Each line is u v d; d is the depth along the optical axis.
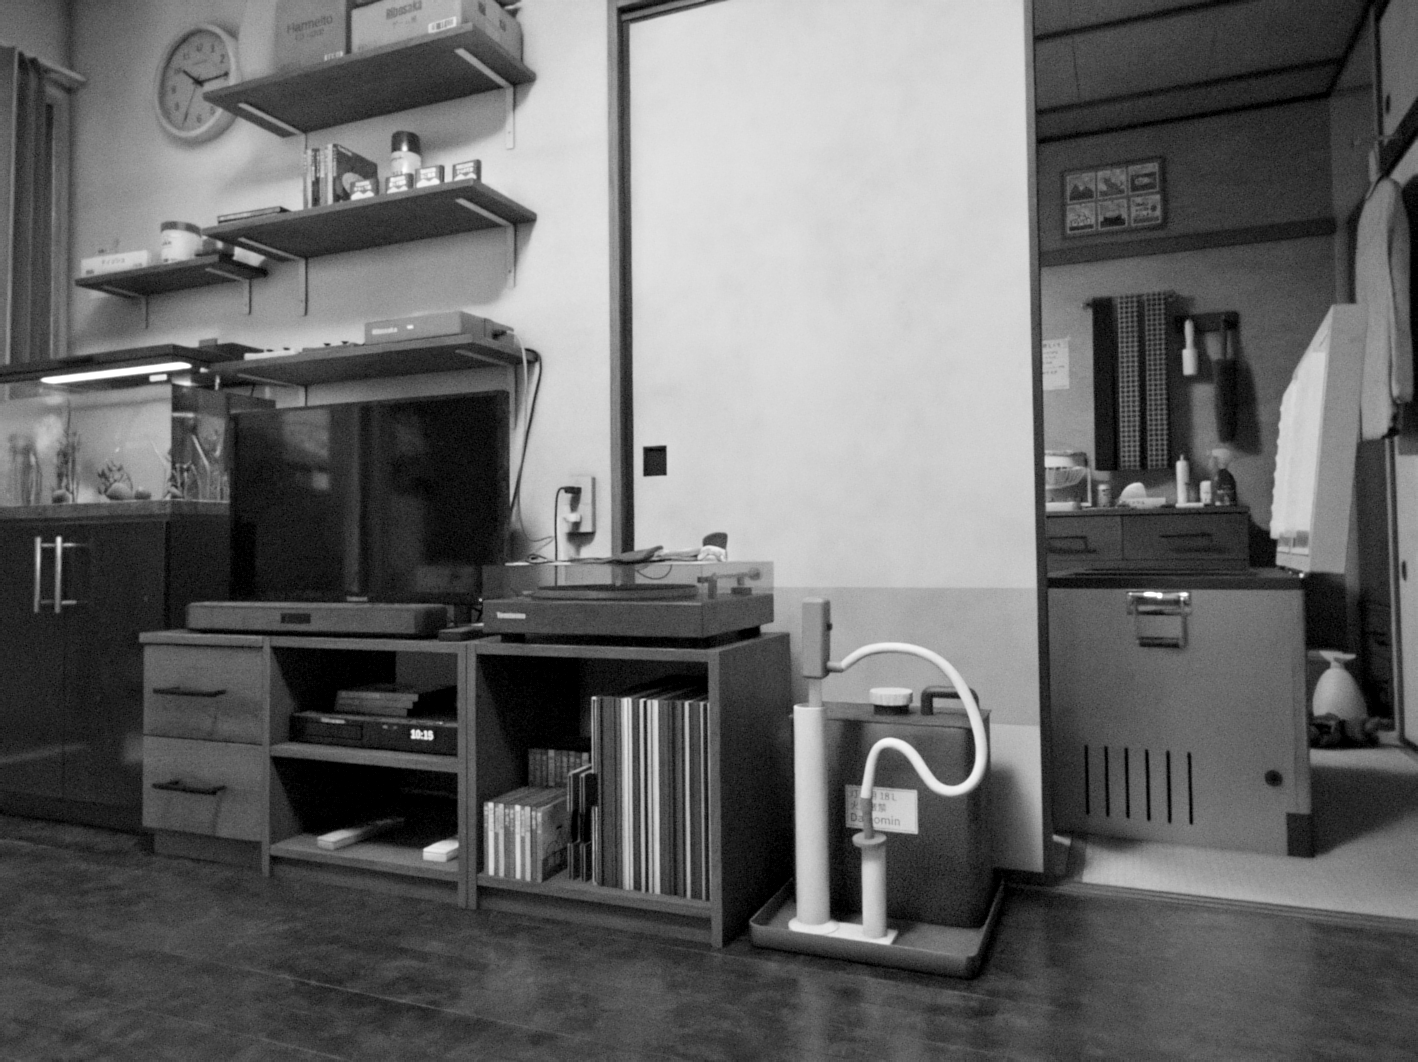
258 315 2.538
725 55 2.070
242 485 2.214
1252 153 3.889
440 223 2.225
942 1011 1.314
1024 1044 1.225
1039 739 1.792
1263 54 3.487
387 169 2.387
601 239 2.151
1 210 2.553
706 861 1.569
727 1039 1.246
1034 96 1.824
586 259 2.165
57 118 2.805
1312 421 2.006
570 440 2.168
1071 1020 1.285
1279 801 1.959
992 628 1.829
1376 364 2.901
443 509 2.010
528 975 1.441
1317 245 3.795
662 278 2.113
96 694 2.197
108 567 2.193
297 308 2.487
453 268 2.303
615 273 2.125
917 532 1.888
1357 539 3.718
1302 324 3.807
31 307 2.600
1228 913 1.650
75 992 1.403
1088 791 2.337
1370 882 1.792
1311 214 3.805
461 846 1.723
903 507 1.899
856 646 1.927
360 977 1.441
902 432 1.904
